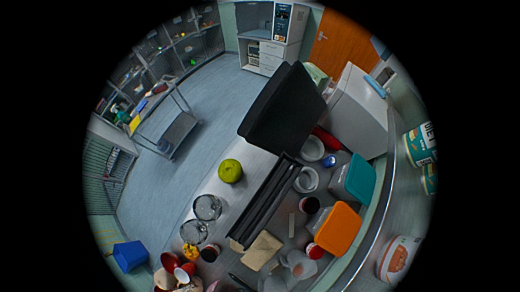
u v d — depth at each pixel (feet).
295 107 1.086
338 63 3.579
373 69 2.592
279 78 0.990
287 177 0.772
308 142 1.764
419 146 0.264
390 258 0.211
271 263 1.414
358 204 1.383
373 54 1.964
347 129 1.439
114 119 3.301
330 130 1.719
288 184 0.773
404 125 0.431
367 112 0.967
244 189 1.636
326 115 1.525
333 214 1.034
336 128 1.589
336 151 1.769
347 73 1.124
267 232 1.465
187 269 1.127
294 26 2.446
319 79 1.428
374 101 1.011
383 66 2.092
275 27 2.595
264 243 1.447
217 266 1.384
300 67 0.818
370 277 0.246
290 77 0.849
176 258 1.217
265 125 1.037
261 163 1.711
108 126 2.969
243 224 0.722
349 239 0.963
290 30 2.558
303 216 1.563
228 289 1.284
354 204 1.479
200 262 1.384
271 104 0.940
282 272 1.376
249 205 0.741
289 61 4.609
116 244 2.225
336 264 1.084
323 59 3.895
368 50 1.977
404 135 0.380
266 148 1.210
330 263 1.133
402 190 0.330
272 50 3.865
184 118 4.727
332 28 2.088
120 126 4.555
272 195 0.764
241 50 4.711
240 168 1.476
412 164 0.343
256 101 1.041
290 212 1.576
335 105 1.260
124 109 3.756
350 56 2.822
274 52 3.937
